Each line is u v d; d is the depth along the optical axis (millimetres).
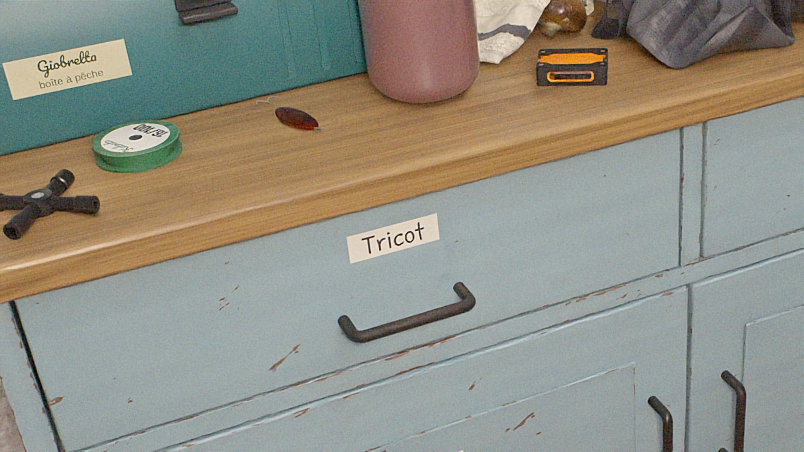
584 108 1006
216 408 978
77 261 843
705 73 1059
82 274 849
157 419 953
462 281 1024
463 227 999
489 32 1113
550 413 1137
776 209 1152
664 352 1173
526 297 1064
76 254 841
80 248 842
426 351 1044
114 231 858
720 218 1125
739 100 1045
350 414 1036
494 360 1081
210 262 910
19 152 972
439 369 1057
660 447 1234
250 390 979
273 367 979
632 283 1116
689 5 1065
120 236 852
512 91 1040
